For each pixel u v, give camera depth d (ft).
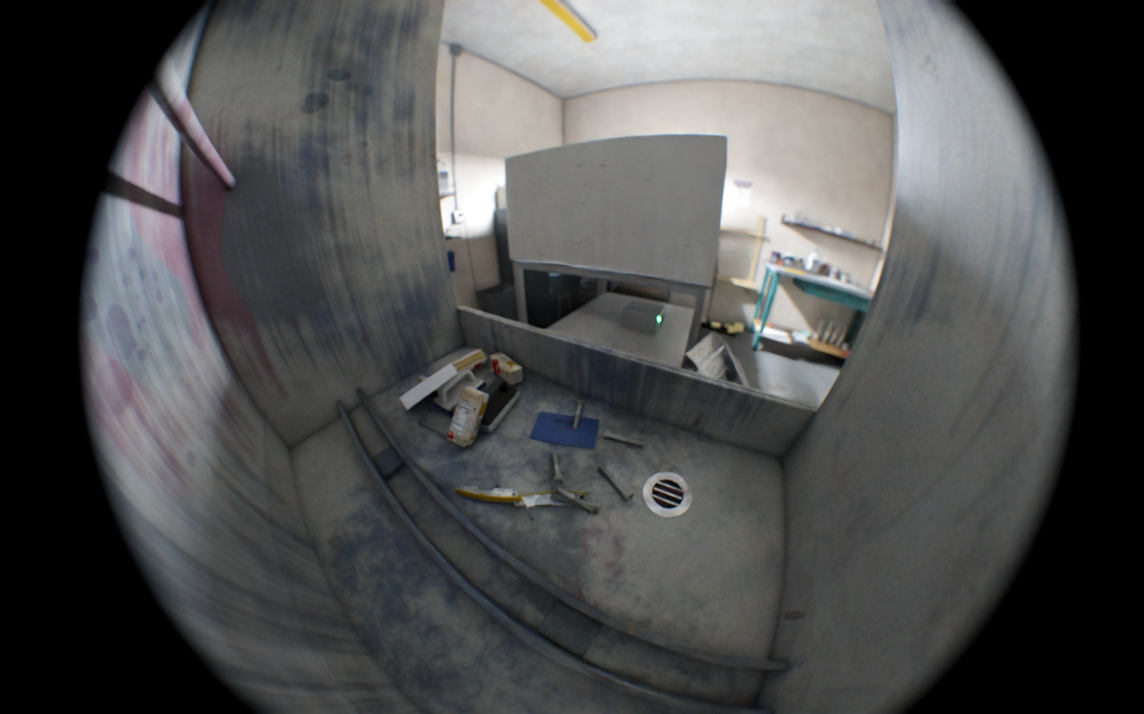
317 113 0.660
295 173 0.728
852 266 5.524
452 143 5.295
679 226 3.264
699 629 0.473
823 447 0.762
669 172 2.994
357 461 1.074
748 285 7.619
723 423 1.278
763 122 5.284
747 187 6.667
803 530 0.625
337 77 0.622
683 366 4.231
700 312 3.686
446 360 2.164
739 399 1.170
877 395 0.506
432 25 0.875
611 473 1.197
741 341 7.851
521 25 3.387
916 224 0.324
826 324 6.810
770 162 5.843
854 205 4.703
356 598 0.432
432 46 1.007
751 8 1.756
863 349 0.649
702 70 4.954
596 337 6.499
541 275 7.598
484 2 2.320
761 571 0.619
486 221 7.369
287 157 0.636
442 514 0.919
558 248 4.541
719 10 2.185
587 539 0.877
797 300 7.218
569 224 4.200
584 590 0.672
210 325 0.441
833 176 4.764
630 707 0.233
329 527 0.665
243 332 0.669
